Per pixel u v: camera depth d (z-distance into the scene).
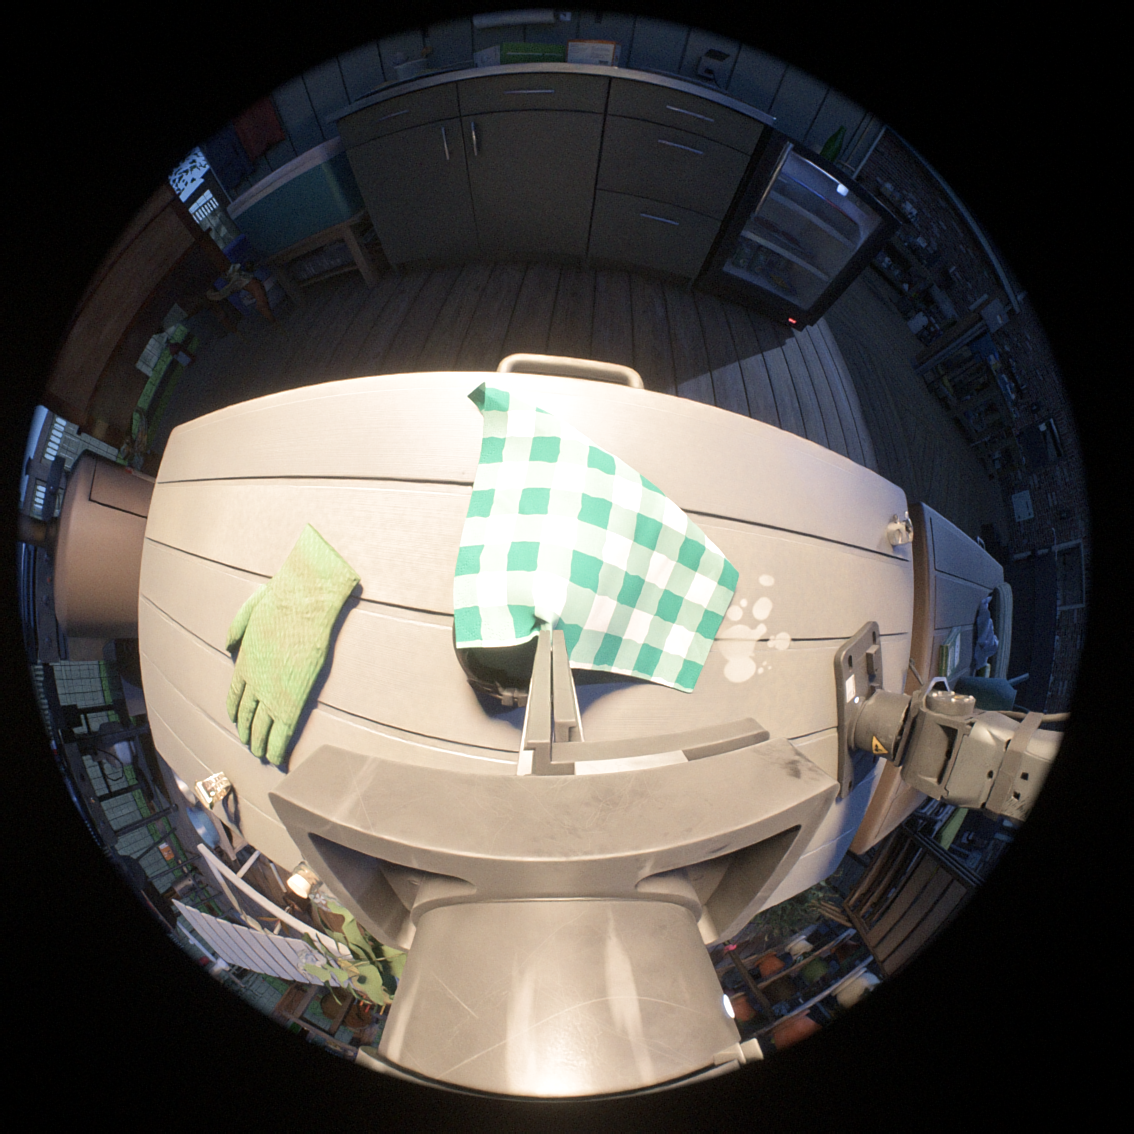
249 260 0.521
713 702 0.186
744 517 0.204
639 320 0.910
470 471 0.202
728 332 0.928
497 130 0.300
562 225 0.703
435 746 0.178
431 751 0.175
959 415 0.948
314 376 0.848
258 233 0.365
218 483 0.197
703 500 0.204
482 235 0.747
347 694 0.178
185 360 0.798
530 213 0.654
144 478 0.270
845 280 0.522
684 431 0.212
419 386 0.213
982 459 1.169
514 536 0.168
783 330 0.964
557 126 0.292
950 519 0.907
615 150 0.368
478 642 0.149
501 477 0.187
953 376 0.857
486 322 0.886
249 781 0.154
